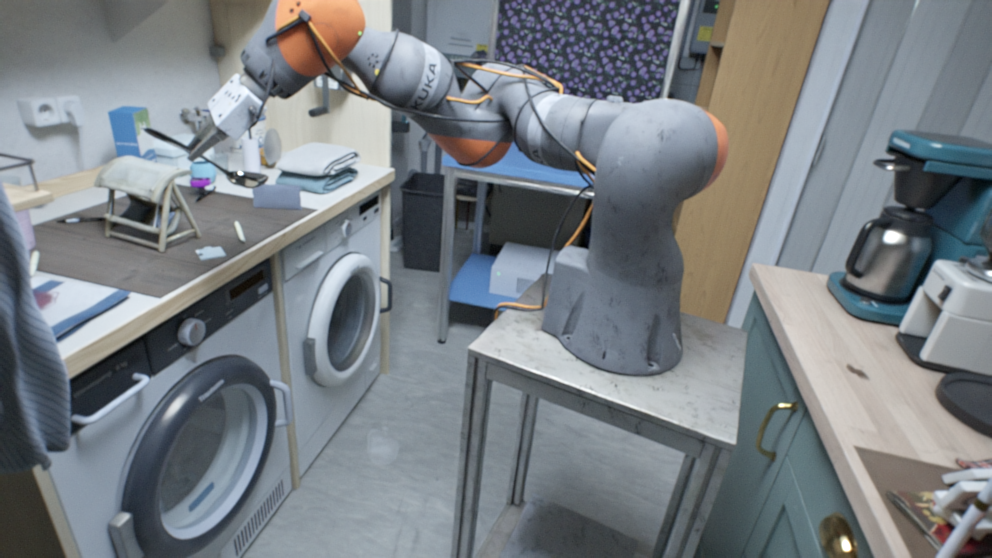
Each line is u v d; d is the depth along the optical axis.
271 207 1.404
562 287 0.990
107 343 0.863
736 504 1.252
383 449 1.887
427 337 2.554
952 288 0.938
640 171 0.788
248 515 1.462
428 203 2.988
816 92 2.090
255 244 1.202
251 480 1.360
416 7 3.355
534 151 0.996
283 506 1.640
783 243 2.389
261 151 1.740
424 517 1.651
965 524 0.576
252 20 1.776
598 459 1.940
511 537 1.331
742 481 1.242
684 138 0.782
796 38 2.055
